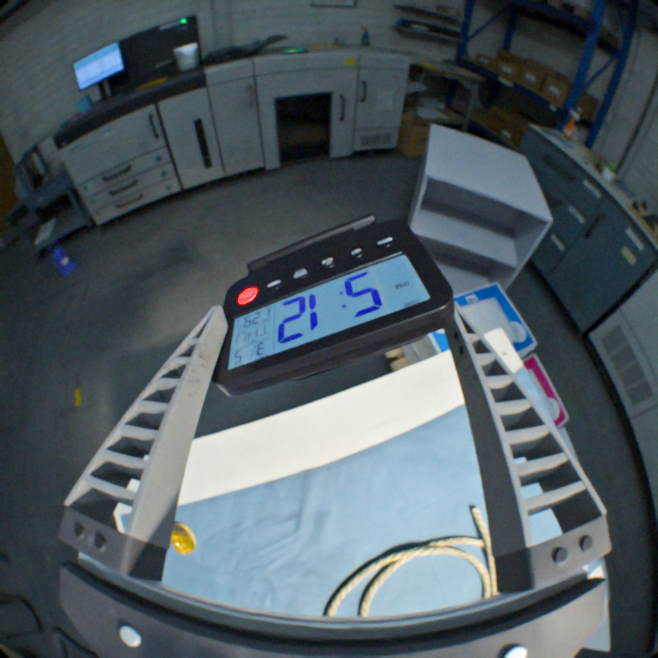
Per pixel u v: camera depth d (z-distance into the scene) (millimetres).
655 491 794
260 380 114
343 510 355
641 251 868
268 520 344
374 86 1762
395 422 419
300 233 1842
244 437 402
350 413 425
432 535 333
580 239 1259
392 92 1841
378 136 2224
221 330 126
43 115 1298
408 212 1989
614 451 1123
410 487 370
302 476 377
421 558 316
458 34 1924
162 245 1799
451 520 343
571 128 1195
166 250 1774
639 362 1011
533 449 77
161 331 1472
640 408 1010
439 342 1018
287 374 113
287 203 2000
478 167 1071
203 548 314
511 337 1035
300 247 158
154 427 93
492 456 73
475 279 1599
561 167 1152
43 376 1279
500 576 52
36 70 834
